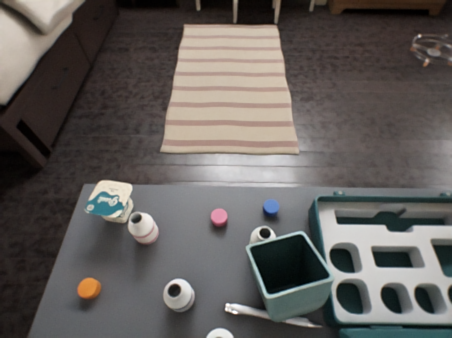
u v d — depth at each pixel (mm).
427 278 383
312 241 442
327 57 2010
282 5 2453
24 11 1215
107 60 1996
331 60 1989
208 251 440
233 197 495
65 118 1666
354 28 2236
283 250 389
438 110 1700
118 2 2492
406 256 430
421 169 1450
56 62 1550
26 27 1275
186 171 1446
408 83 1845
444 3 2266
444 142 1554
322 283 310
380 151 1518
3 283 1133
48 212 1314
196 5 2362
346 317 356
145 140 1566
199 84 1832
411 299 368
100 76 1892
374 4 2290
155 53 2041
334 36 2168
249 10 2402
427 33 2195
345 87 1821
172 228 462
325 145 1542
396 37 2161
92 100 1755
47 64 1470
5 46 1169
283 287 406
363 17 2335
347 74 1899
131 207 472
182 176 1428
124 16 2350
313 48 2074
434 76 1887
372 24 2273
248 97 1759
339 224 461
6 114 1211
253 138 1566
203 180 1414
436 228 424
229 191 502
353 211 448
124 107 1717
